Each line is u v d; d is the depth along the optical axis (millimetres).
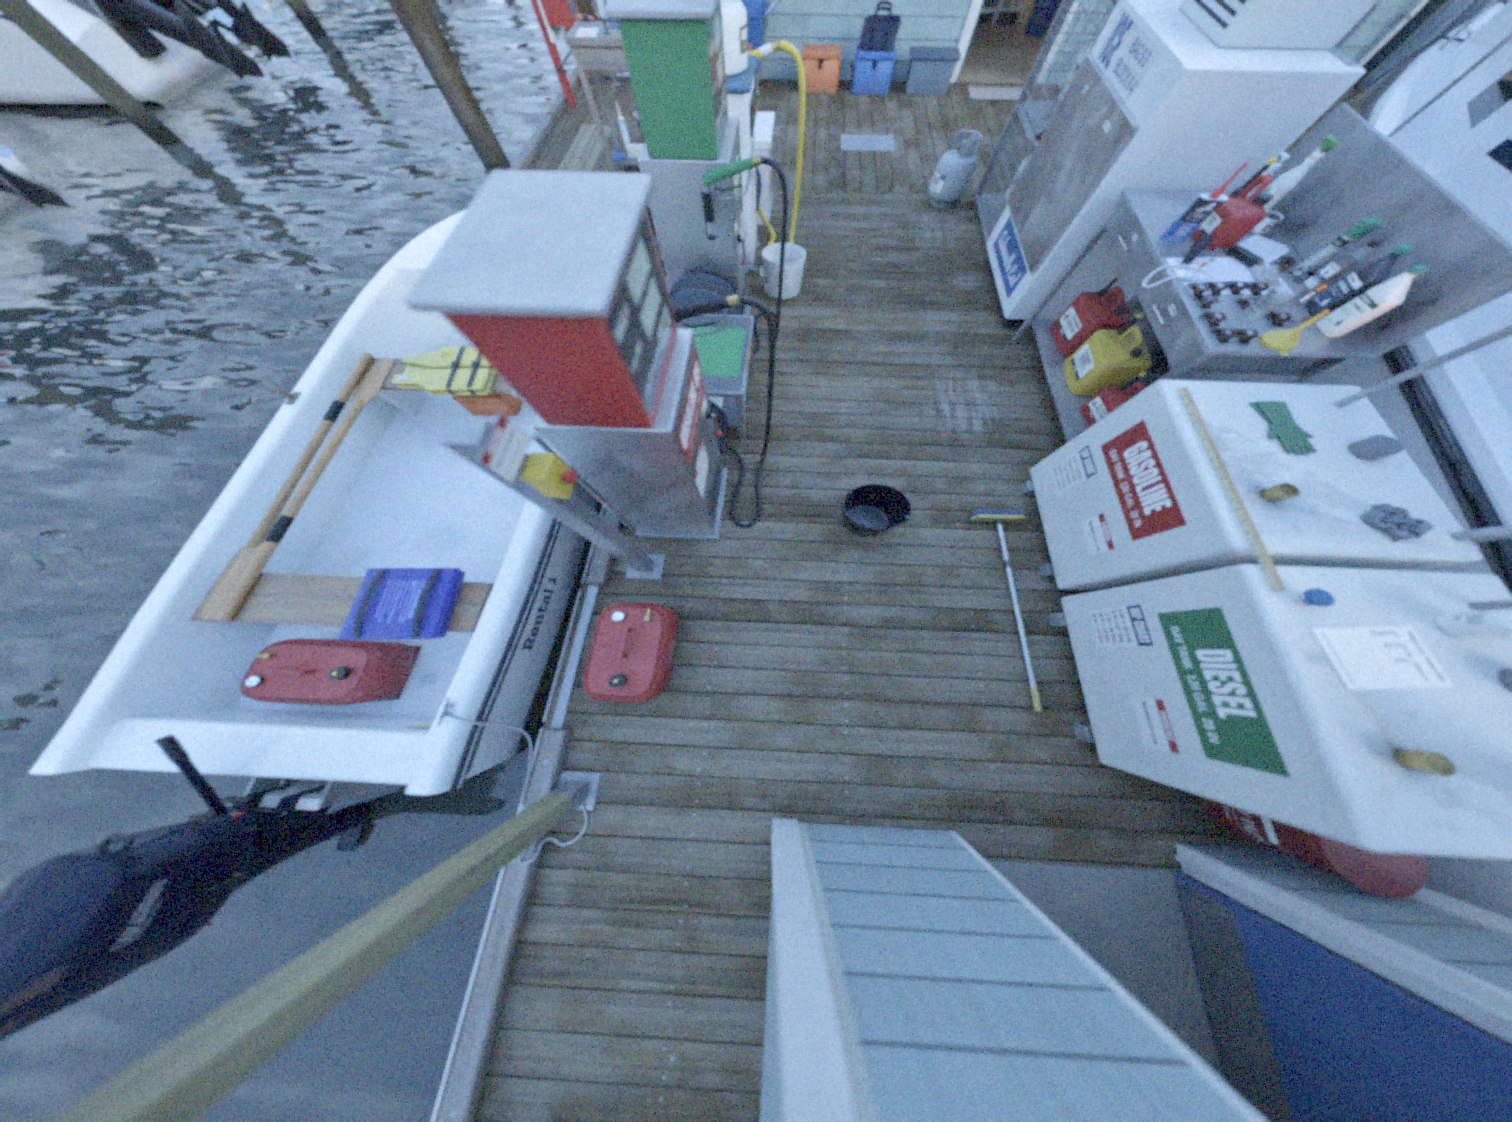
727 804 1548
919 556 1978
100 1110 440
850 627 1832
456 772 1332
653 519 1776
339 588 1605
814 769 1597
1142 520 1440
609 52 2690
